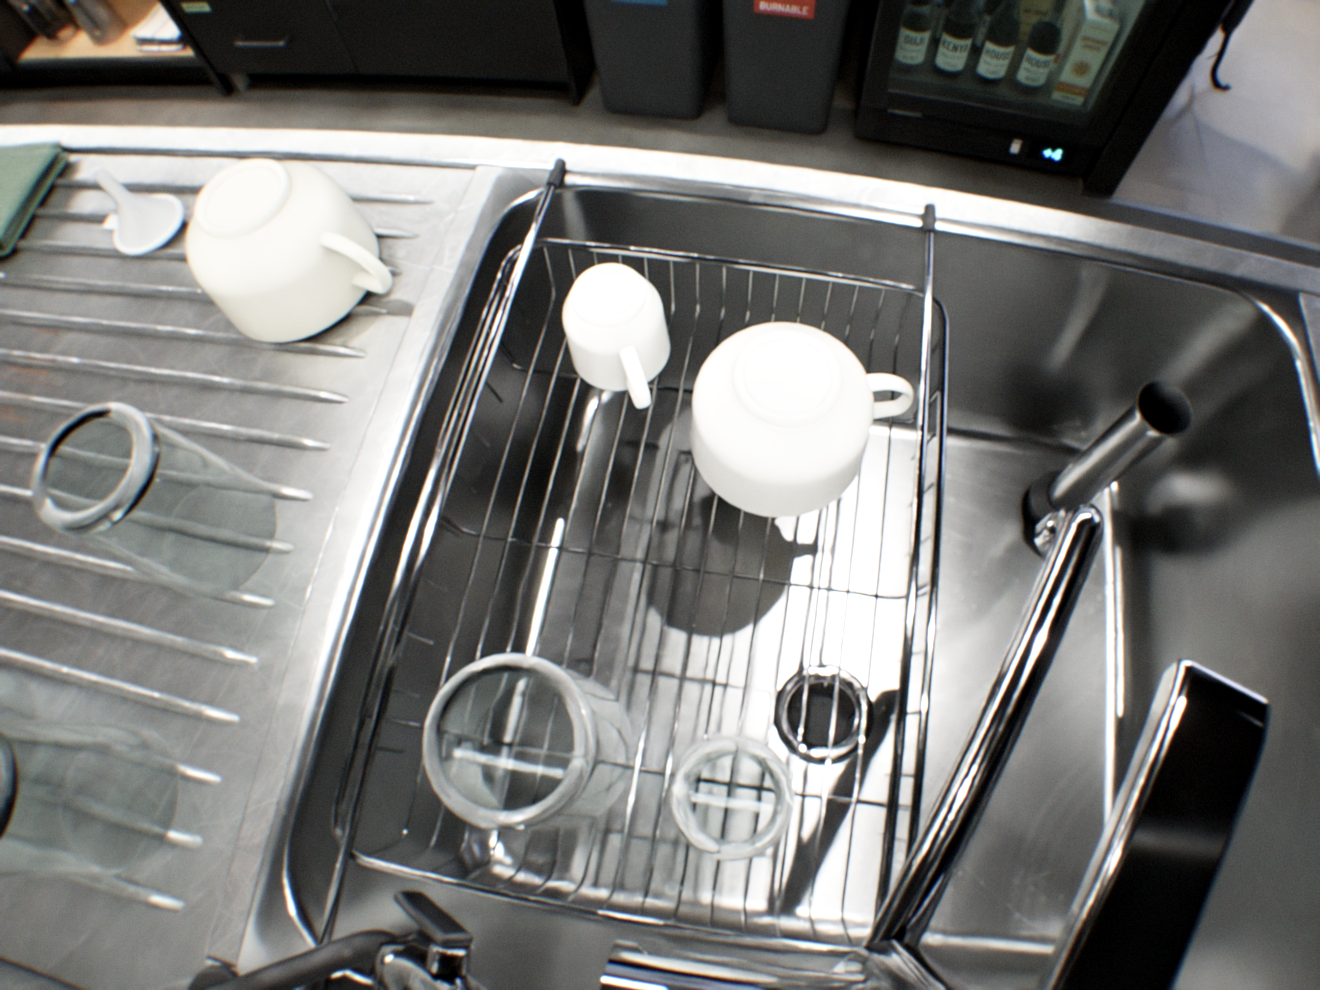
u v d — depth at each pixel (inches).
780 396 14.12
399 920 13.57
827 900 19.26
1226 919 15.04
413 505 14.93
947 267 18.06
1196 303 17.44
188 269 16.37
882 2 49.19
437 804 17.62
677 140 63.17
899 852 19.85
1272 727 15.06
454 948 8.54
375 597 13.78
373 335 15.65
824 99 59.77
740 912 18.96
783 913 19.02
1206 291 16.97
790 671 21.87
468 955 8.57
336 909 11.00
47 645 12.72
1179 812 5.11
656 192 17.29
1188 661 5.56
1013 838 19.99
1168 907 4.90
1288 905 13.30
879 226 17.17
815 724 22.42
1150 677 20.68
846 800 13.88
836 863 19.69
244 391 15.01
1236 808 5.10
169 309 15.89
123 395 14.96
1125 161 58.55
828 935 18.68
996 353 21.02
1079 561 11.22
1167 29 47.22
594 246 16.52
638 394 15.92
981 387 22.77
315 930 11.14
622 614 22.28
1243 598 16.99
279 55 60.50
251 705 12.51
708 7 56.23
